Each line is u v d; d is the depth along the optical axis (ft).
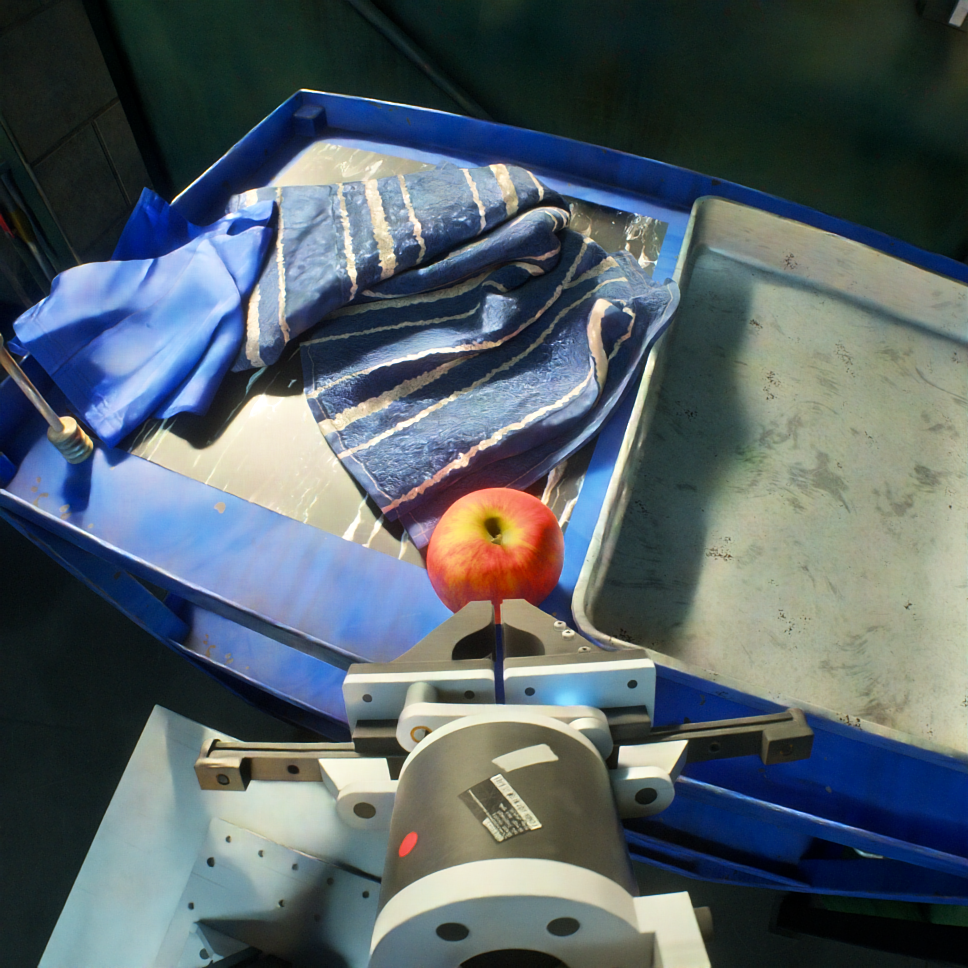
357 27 2.750
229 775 0.545
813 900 2.992
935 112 2.140
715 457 1.275
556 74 2.624
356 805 0.508
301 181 1.728
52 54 2.781
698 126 2.619
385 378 1.312
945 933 1.774
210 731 1.968
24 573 3.826
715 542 1.177
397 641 1.069
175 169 3.908
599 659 0.586
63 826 3.058
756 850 1.798
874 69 2.095
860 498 1.236
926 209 2.450
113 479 1.213
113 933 1.622
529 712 0.519
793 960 2.836
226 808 1.847
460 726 0.485
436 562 0.970
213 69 3.163
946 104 2.092
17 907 2.811
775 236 1.519
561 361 1.354
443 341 1.371
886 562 1.162
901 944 1.959
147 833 1.786
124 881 1.704
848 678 1.044
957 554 1.173
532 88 2.749
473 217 1.457
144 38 3.089
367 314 1.435
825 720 0.876
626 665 0.572
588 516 1.202
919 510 1.225
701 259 1.594
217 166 1.604
